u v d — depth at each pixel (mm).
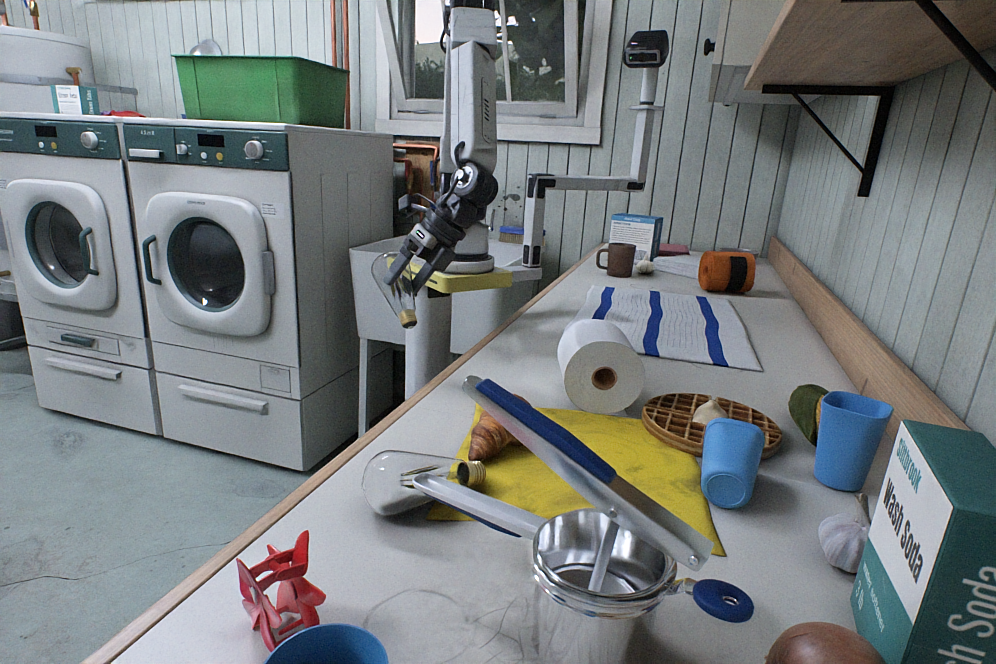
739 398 906
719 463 608
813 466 712
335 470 648
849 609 483
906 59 813
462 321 2061
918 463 393
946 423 645
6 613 1559
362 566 503
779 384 974
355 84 2655
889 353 869
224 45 2815
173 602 452
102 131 2108
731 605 363
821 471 667
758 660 428
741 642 444
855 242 1180
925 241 829
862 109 1278
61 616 1559
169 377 2344
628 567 453
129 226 2201
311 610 418
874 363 902
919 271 833
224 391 2268
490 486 630
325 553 516
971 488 348
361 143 2298
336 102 2248
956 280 715
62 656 1441
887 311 934
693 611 472
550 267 2592
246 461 2354
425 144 2605
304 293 2091
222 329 2125
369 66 2610
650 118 1339
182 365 2306
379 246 2336
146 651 409
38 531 1882
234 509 2046
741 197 2271
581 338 824
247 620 440
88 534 1881
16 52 2587
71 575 1704
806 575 520
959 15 576
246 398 2229
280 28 2699
